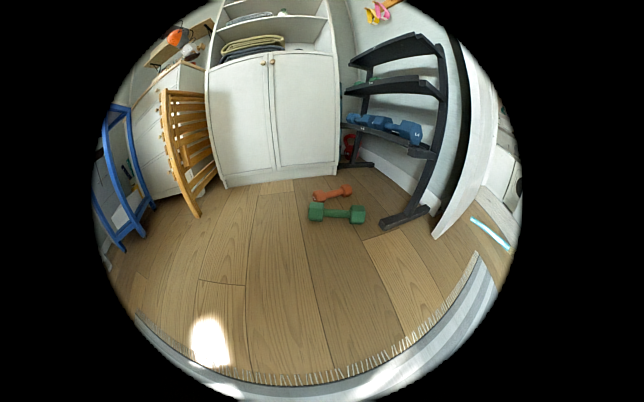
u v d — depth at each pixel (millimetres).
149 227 360
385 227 388
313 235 420
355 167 861
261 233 429
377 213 486
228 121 491
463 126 181
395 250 333
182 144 378
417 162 504
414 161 524
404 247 333
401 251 324
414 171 538
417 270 250
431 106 294
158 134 334
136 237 249
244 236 414
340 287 267
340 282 279
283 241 402
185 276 234
